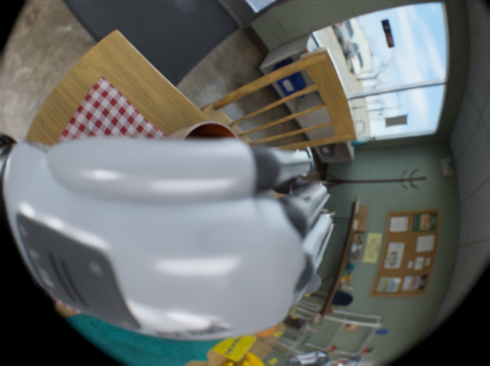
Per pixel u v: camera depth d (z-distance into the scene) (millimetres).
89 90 111
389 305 641
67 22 288
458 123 941
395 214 1446
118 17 570
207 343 119
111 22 541
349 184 2209
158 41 812
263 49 1625
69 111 91
